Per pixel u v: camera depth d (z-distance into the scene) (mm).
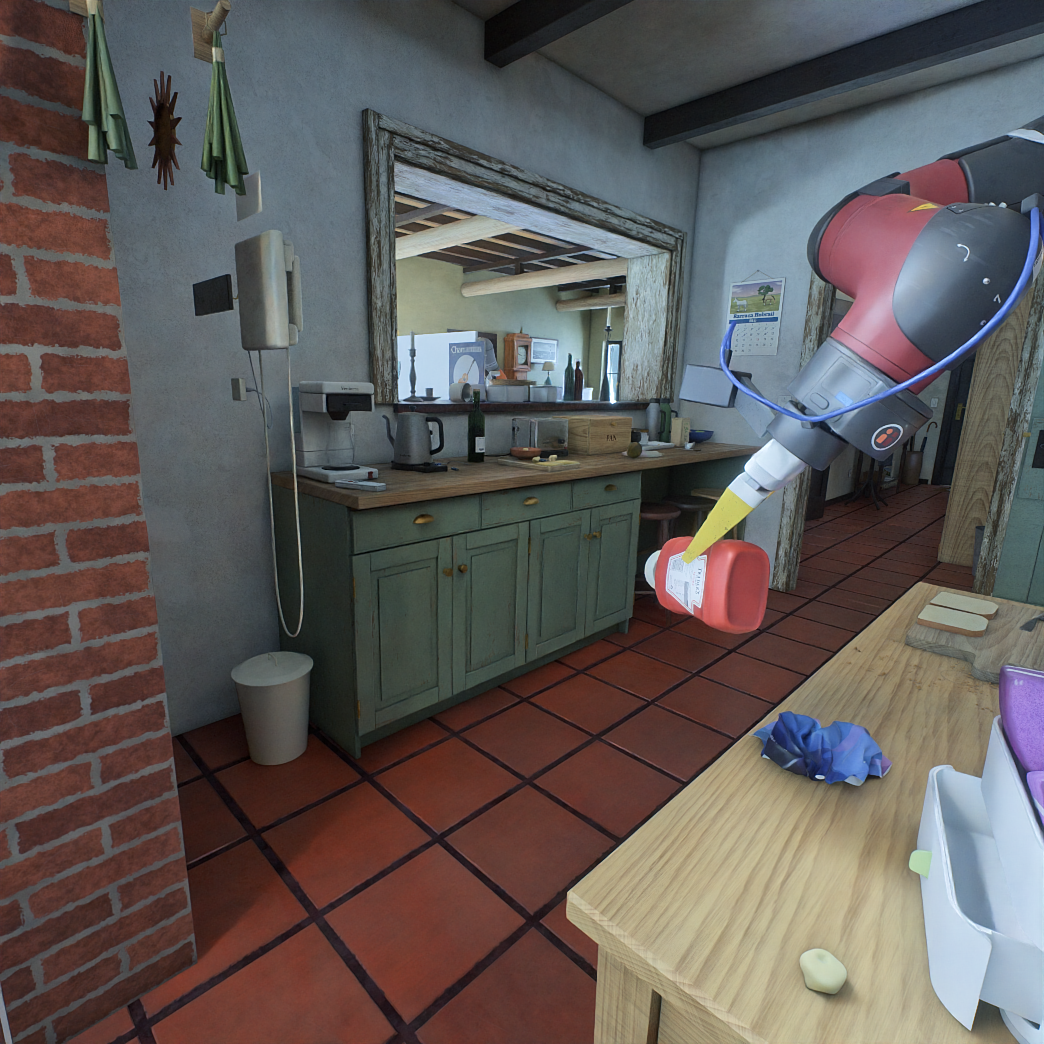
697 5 2338
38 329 912
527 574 2401
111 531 1027
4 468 912
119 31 1652
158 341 1847
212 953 1300
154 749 1139
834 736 744
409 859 1575
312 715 2183
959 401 8209
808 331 3443
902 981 480
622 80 2917
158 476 1912
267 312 1271
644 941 509
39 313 910
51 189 895
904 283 436
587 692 2458
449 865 1554
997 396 4168
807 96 2745
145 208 1764
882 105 3058
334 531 1864
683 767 1982
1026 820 447
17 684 971
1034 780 439
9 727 973
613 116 3122
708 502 3328
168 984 1231
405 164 2333
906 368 448
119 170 1706
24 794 1004
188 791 1810
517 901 1452
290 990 1225
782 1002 461
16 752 986
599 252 8498
